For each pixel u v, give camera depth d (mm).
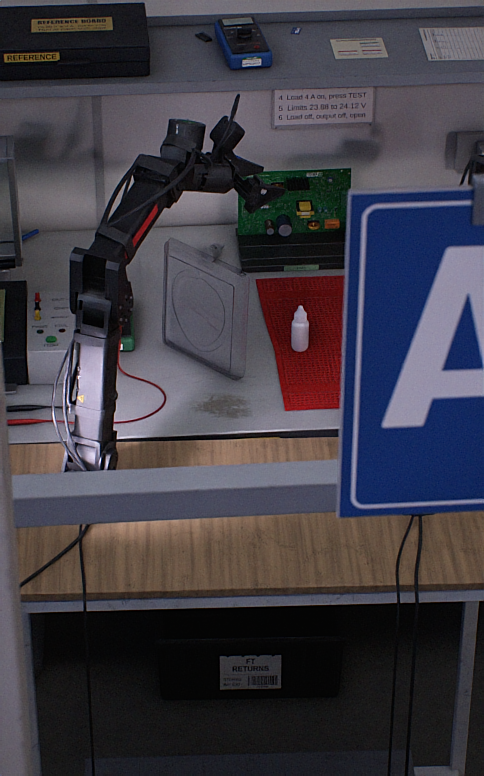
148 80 3630
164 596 3092
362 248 984
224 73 3657
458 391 1037
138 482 1627
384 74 3657
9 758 1041
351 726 4168
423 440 1053
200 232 4098
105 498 1615
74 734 4143
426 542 3189
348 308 1003
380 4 3911
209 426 3508
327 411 3549
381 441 1050
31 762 1096
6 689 1014
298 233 4069
